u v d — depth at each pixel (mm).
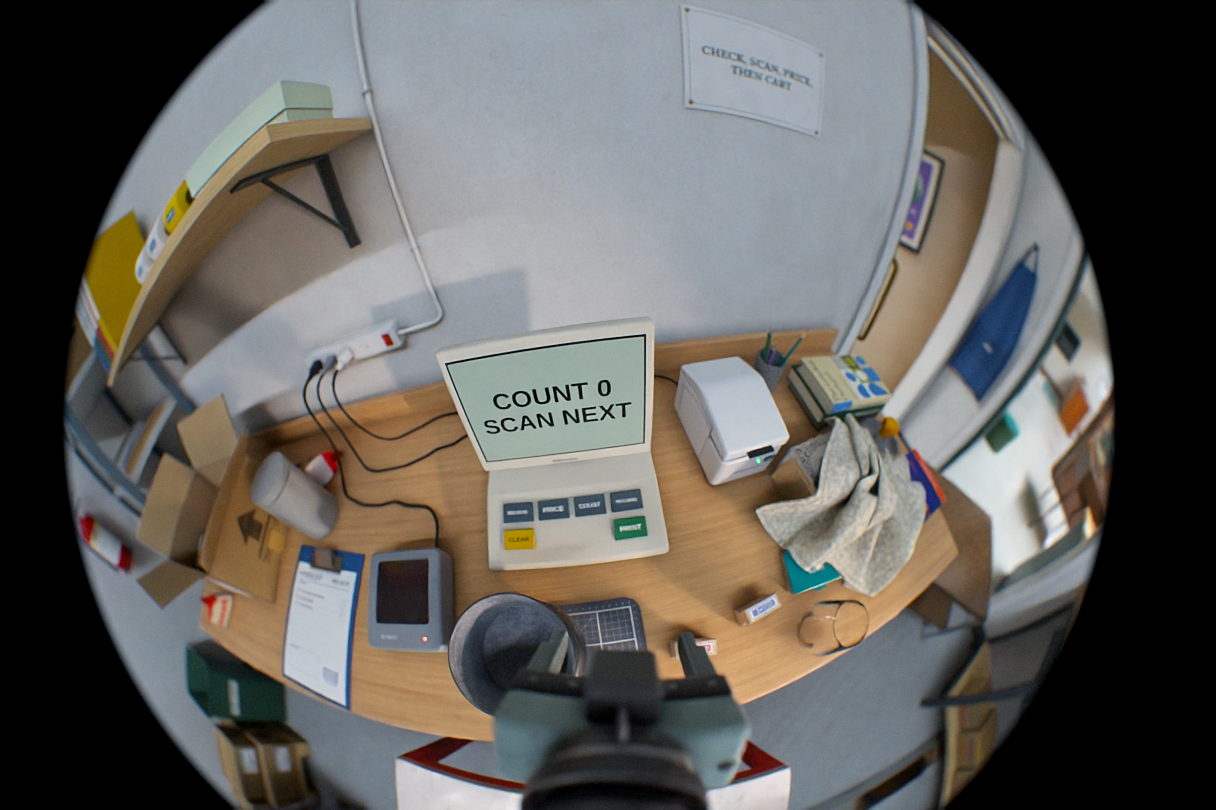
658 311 617
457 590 422
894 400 1336
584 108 301
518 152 344
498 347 347
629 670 102
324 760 466
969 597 428
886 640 748
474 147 323
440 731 266
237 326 388
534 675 121
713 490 502
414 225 396
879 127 244
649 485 476
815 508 379
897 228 423
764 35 167
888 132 244
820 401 530
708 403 460
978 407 726
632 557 430
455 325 566
